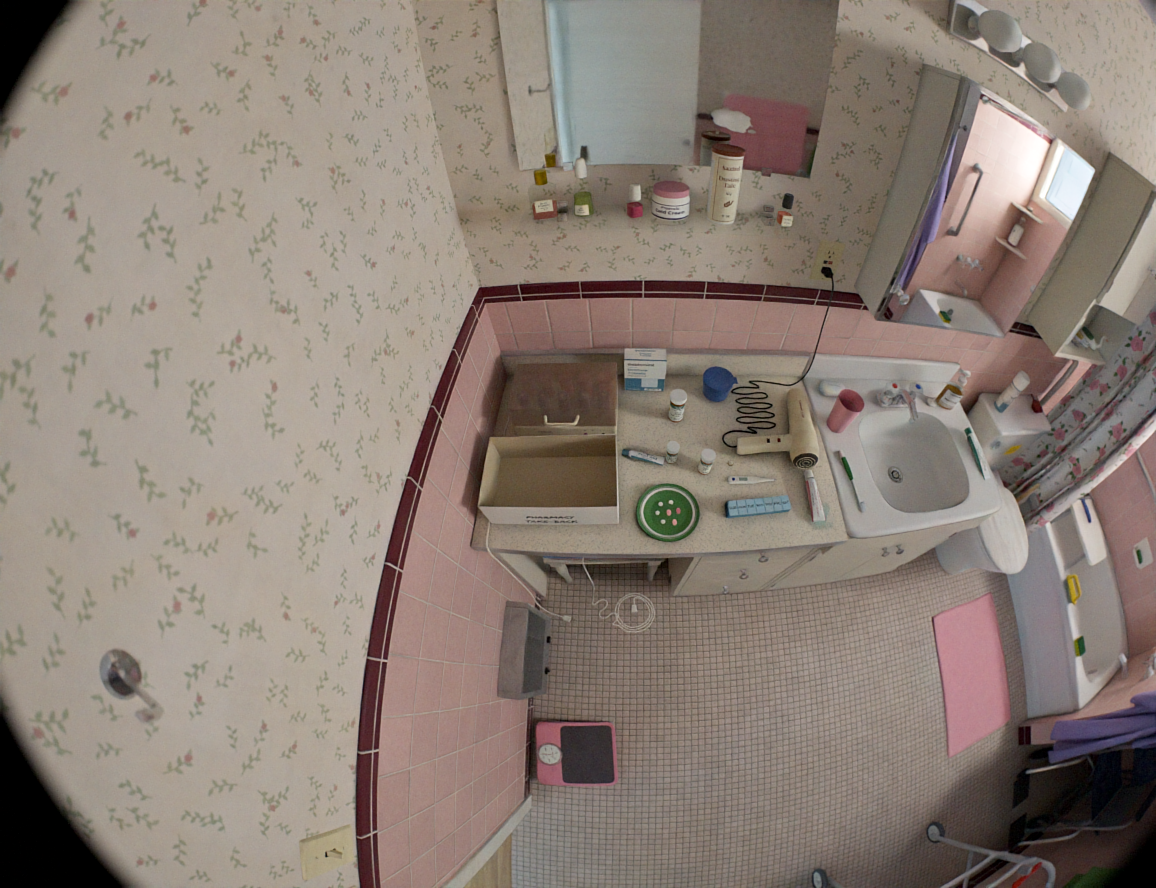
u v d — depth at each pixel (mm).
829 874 621
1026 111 357
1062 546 1236
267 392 301
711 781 1008
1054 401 1170
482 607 873
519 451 946
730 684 1255
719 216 669
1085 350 722
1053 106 302
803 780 955
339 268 405
